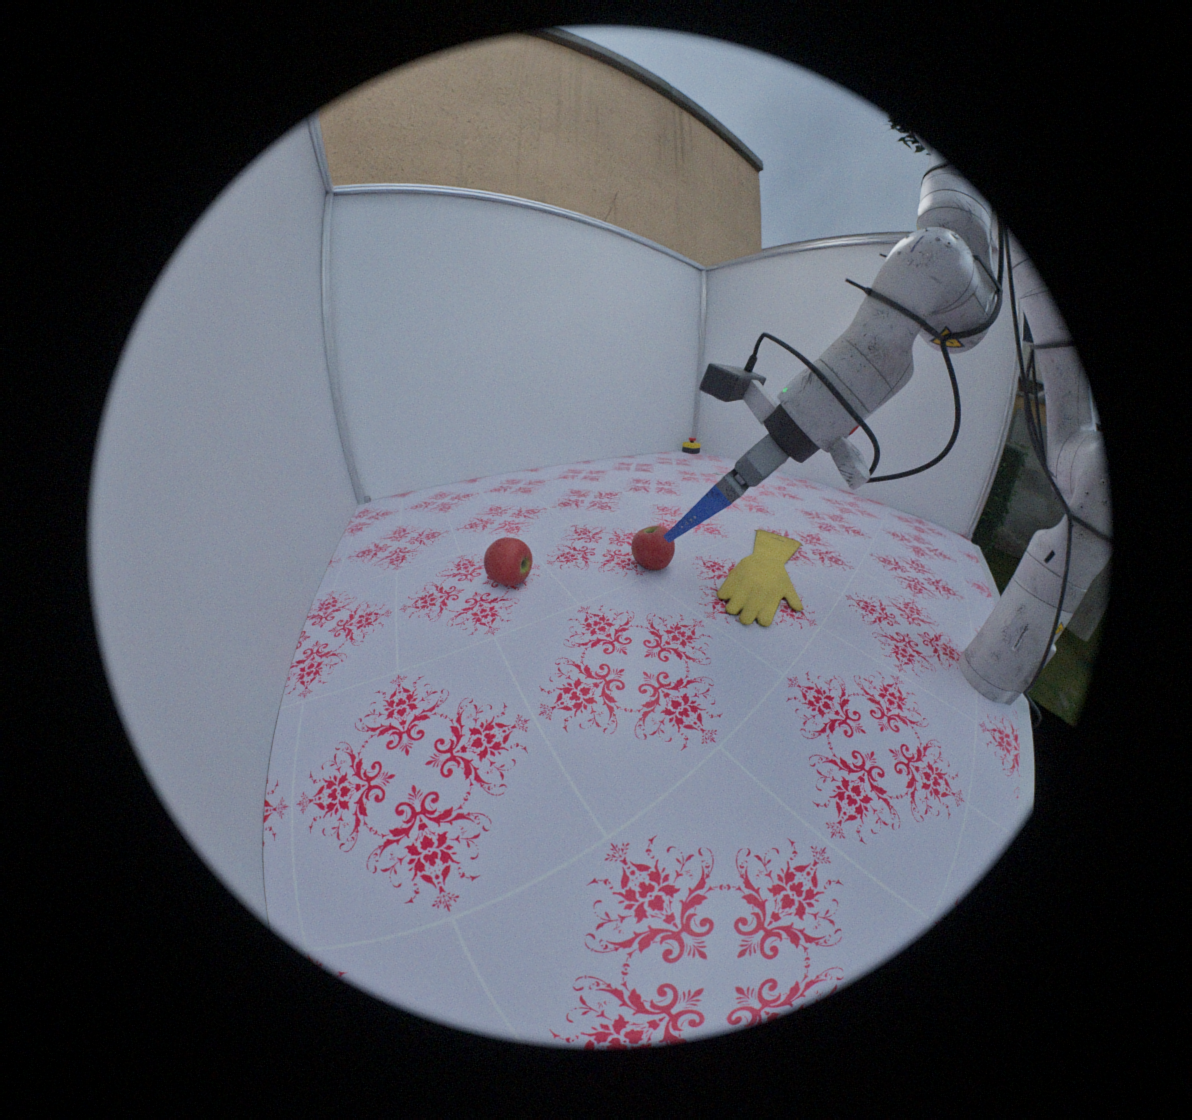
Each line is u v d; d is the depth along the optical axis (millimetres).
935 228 66
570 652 296
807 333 841
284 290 263
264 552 236
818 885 89
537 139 540
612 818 153
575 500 729
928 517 668
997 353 337
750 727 210
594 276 853
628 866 123
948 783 110
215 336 130
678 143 748
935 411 569
